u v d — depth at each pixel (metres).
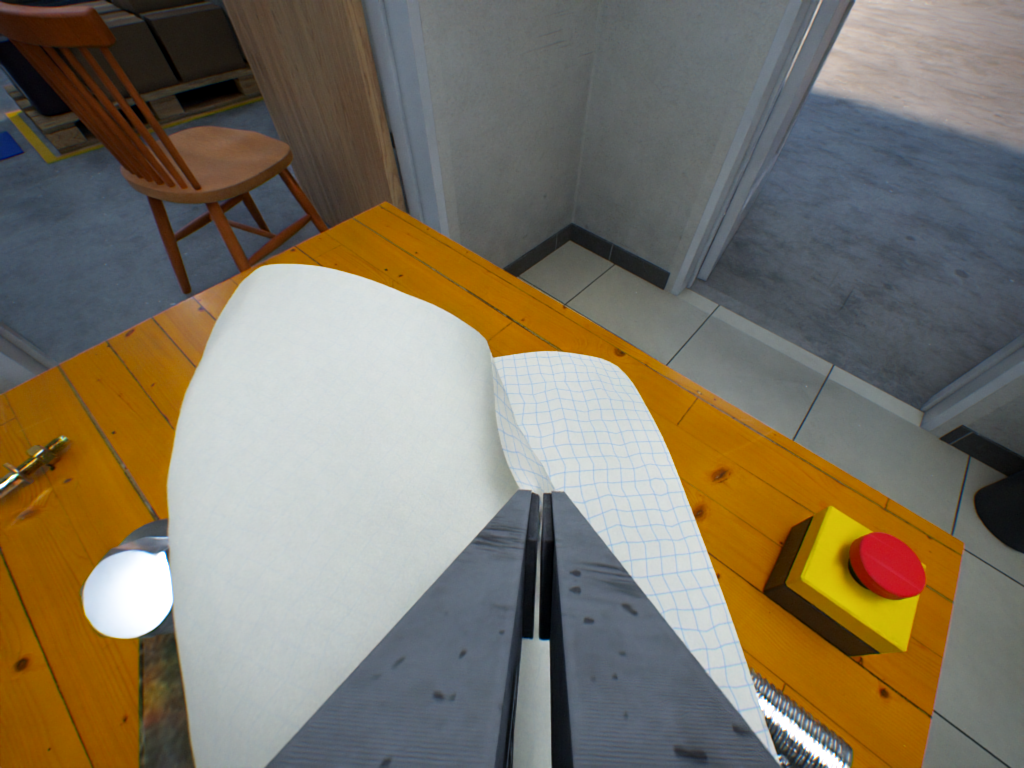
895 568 0.254
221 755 0.072
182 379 0.416
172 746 0.122
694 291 1.661
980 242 1.959
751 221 1.983
